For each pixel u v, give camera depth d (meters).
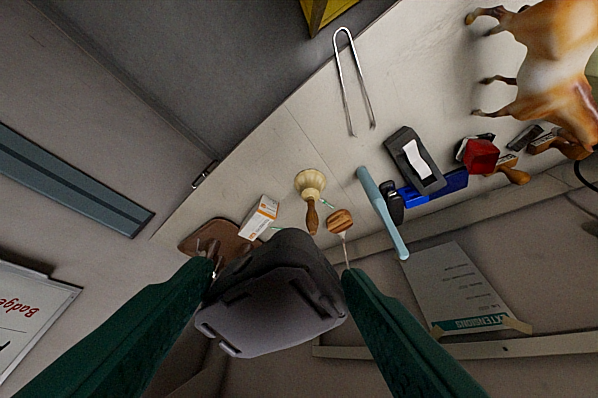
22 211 0.418
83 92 0.675
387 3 0.655
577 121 0.132
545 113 0.149
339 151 0.321
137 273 0.605
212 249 0.552
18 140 0.445
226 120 1.100
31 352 0.337
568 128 0.143
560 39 0.106
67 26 0.698
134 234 0.635
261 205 0.386
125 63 0.858
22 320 0.343
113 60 0.844
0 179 0.399
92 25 0.726
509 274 0.273
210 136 1.190
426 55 0.203
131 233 0.629
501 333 0.238
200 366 0.632
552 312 0.213
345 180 0.371
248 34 0.769
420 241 0.420
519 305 0.242
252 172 0.370
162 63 0.862
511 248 0.291
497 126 0.258
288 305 0.062
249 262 0.075
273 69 0.878
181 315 0.056
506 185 0.345
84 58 0.725
